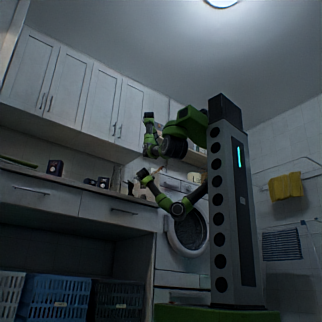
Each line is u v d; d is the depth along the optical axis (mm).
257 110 3596
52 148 2363
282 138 3483
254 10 2348
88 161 2524
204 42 2673
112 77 2573
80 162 2475
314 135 3150
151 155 1784
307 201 3006
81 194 1756
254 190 3611
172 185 2206
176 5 2345
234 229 1245
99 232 2107
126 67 3028
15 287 1582
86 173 2476
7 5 1863
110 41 2722
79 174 2433
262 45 2668
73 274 2128
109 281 1719
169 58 2879
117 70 3077
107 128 2361
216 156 1413
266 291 3102
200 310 1071
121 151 2475
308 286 2763
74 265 2172
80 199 1732
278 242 2730
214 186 1360
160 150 1573
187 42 2684
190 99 3467
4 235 1958
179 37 2636
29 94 2047
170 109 3396
